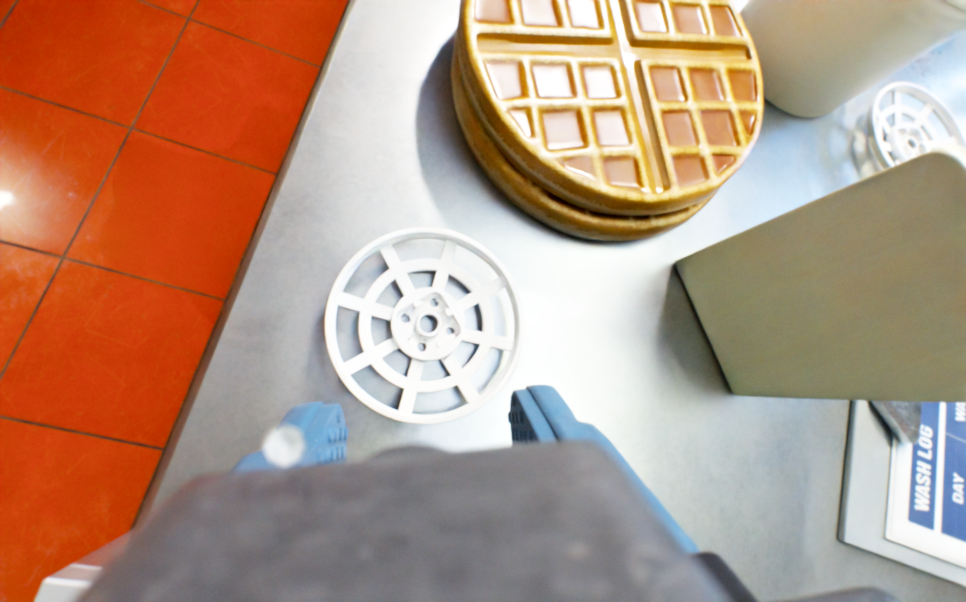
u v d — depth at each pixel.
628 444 0.221
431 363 0.205
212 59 1.073
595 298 0.233
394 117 0.226
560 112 0.207
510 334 0.218
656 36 0.230
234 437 0.180
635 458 0.220
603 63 0.218
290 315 0.195
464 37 0.202
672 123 0.222
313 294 0.199
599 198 0.204
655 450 0.224
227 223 1.004
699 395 0.237
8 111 0.943
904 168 0.138
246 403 0.183
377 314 0.197
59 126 0.961
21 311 0.877
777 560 0.228
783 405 0.249
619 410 0.224
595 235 0.228
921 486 0.254
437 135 0.230
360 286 0.205
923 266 0.142
